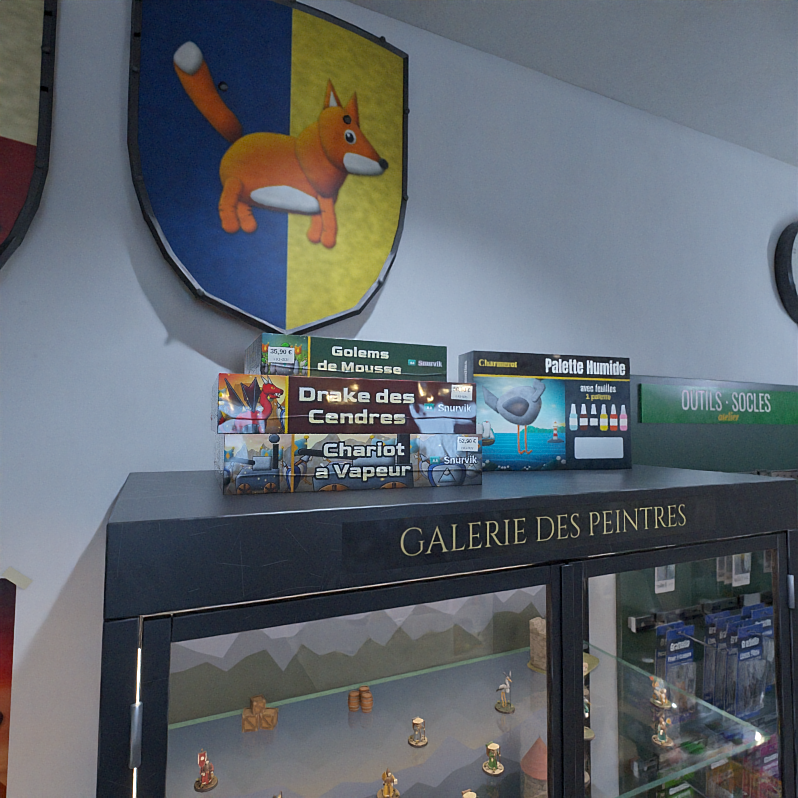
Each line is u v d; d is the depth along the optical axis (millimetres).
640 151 1267
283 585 432
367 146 906
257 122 815
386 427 598
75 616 732
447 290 1016
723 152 1405
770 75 1146
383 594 471
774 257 1479
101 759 372
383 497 523
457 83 1049
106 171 775
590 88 1195
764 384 1407
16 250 723
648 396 1208
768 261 1468
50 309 737
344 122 882
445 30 1022
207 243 781
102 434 756
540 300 1113
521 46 1064
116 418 765
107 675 376
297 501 492
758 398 1384
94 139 770
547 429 851
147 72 774
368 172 905
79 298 752
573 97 1182
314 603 444
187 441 804
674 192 1313
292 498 511
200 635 405
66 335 743
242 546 420
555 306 1130
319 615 445
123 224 781
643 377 1212
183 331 810
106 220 772
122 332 774
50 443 729
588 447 869
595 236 1190
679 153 1328
